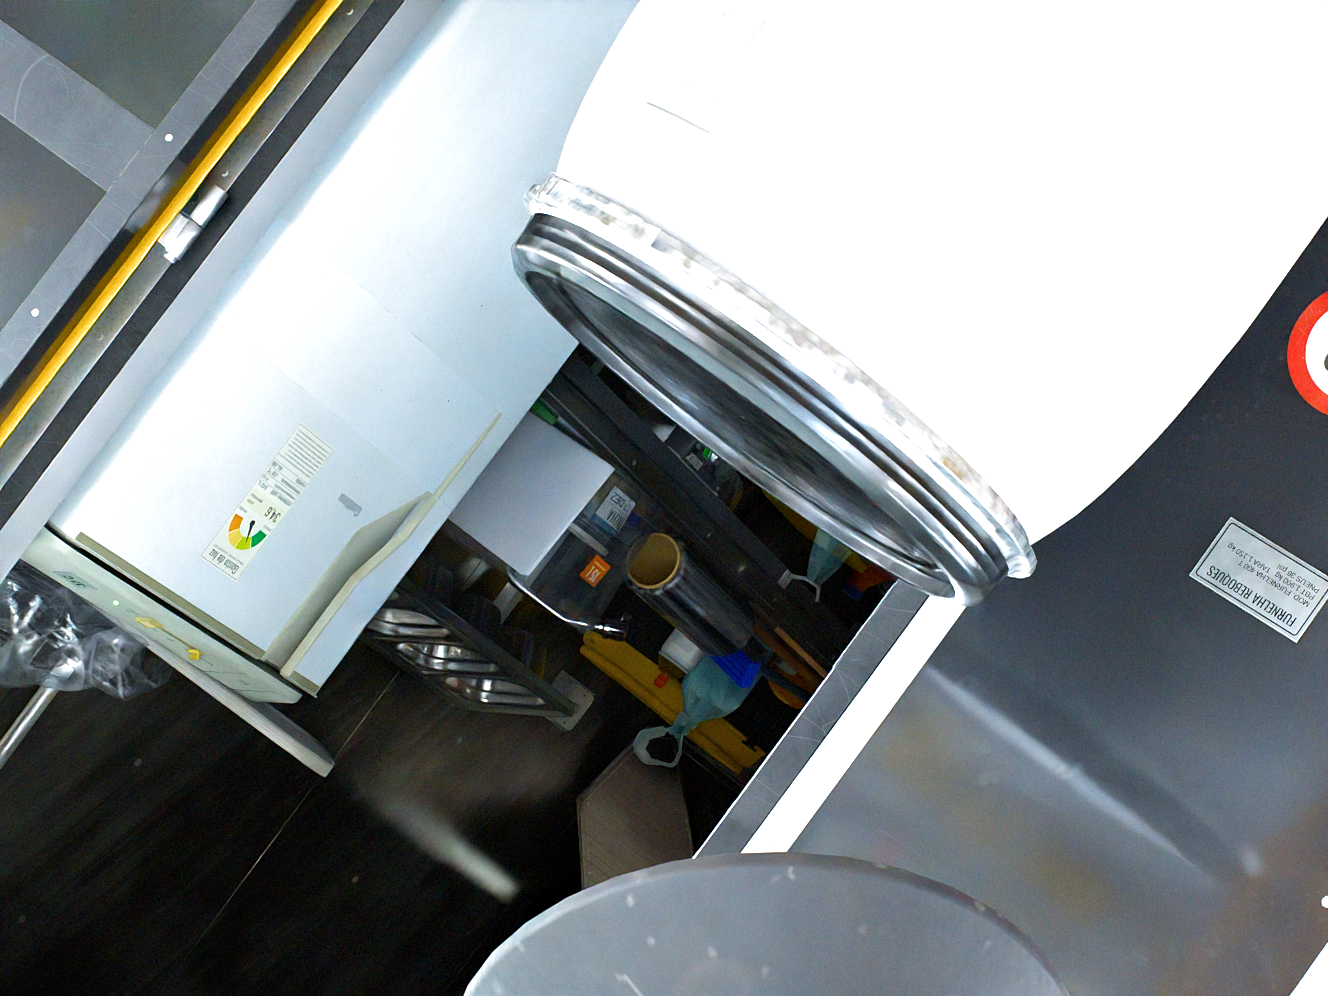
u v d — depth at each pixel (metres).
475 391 3.302
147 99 2.826
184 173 2.822
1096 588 2.340
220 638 3.258
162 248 2.857
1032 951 0.106
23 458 2.825
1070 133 1.808
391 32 2.867
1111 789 2.270
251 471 3.073
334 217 2.968
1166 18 1.817
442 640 4.374
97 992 4.482
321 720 4.572
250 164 2.853
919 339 1.817
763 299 1.822
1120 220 1.830
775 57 1.837
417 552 3.375
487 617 4.454
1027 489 1.907
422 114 2.990
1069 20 1.806
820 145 1.812
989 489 1.885
